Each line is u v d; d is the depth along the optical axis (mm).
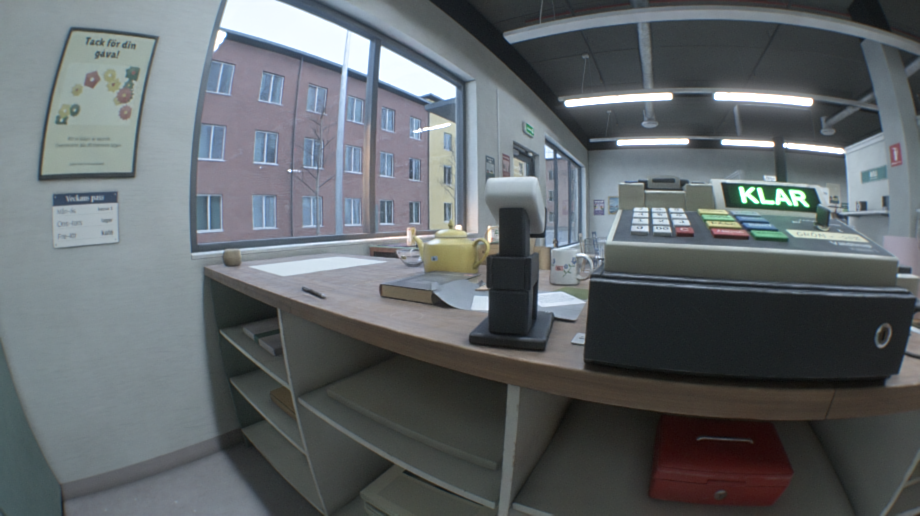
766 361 207
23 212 395
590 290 306
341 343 880
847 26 828
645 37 2359
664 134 6487
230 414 1181
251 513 795
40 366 429
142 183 853
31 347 405
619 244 318
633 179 7507
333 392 753
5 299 317
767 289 211
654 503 351
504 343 390
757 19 1428
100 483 524
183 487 788
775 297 203
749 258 240
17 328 357
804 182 4879
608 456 494
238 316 1215
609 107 5763
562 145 5777
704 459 337
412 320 509
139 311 859
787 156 5084
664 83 4233
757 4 1707
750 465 285
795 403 185
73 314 598
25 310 401
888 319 117
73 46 427
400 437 616
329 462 817
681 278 271
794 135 369
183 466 907
